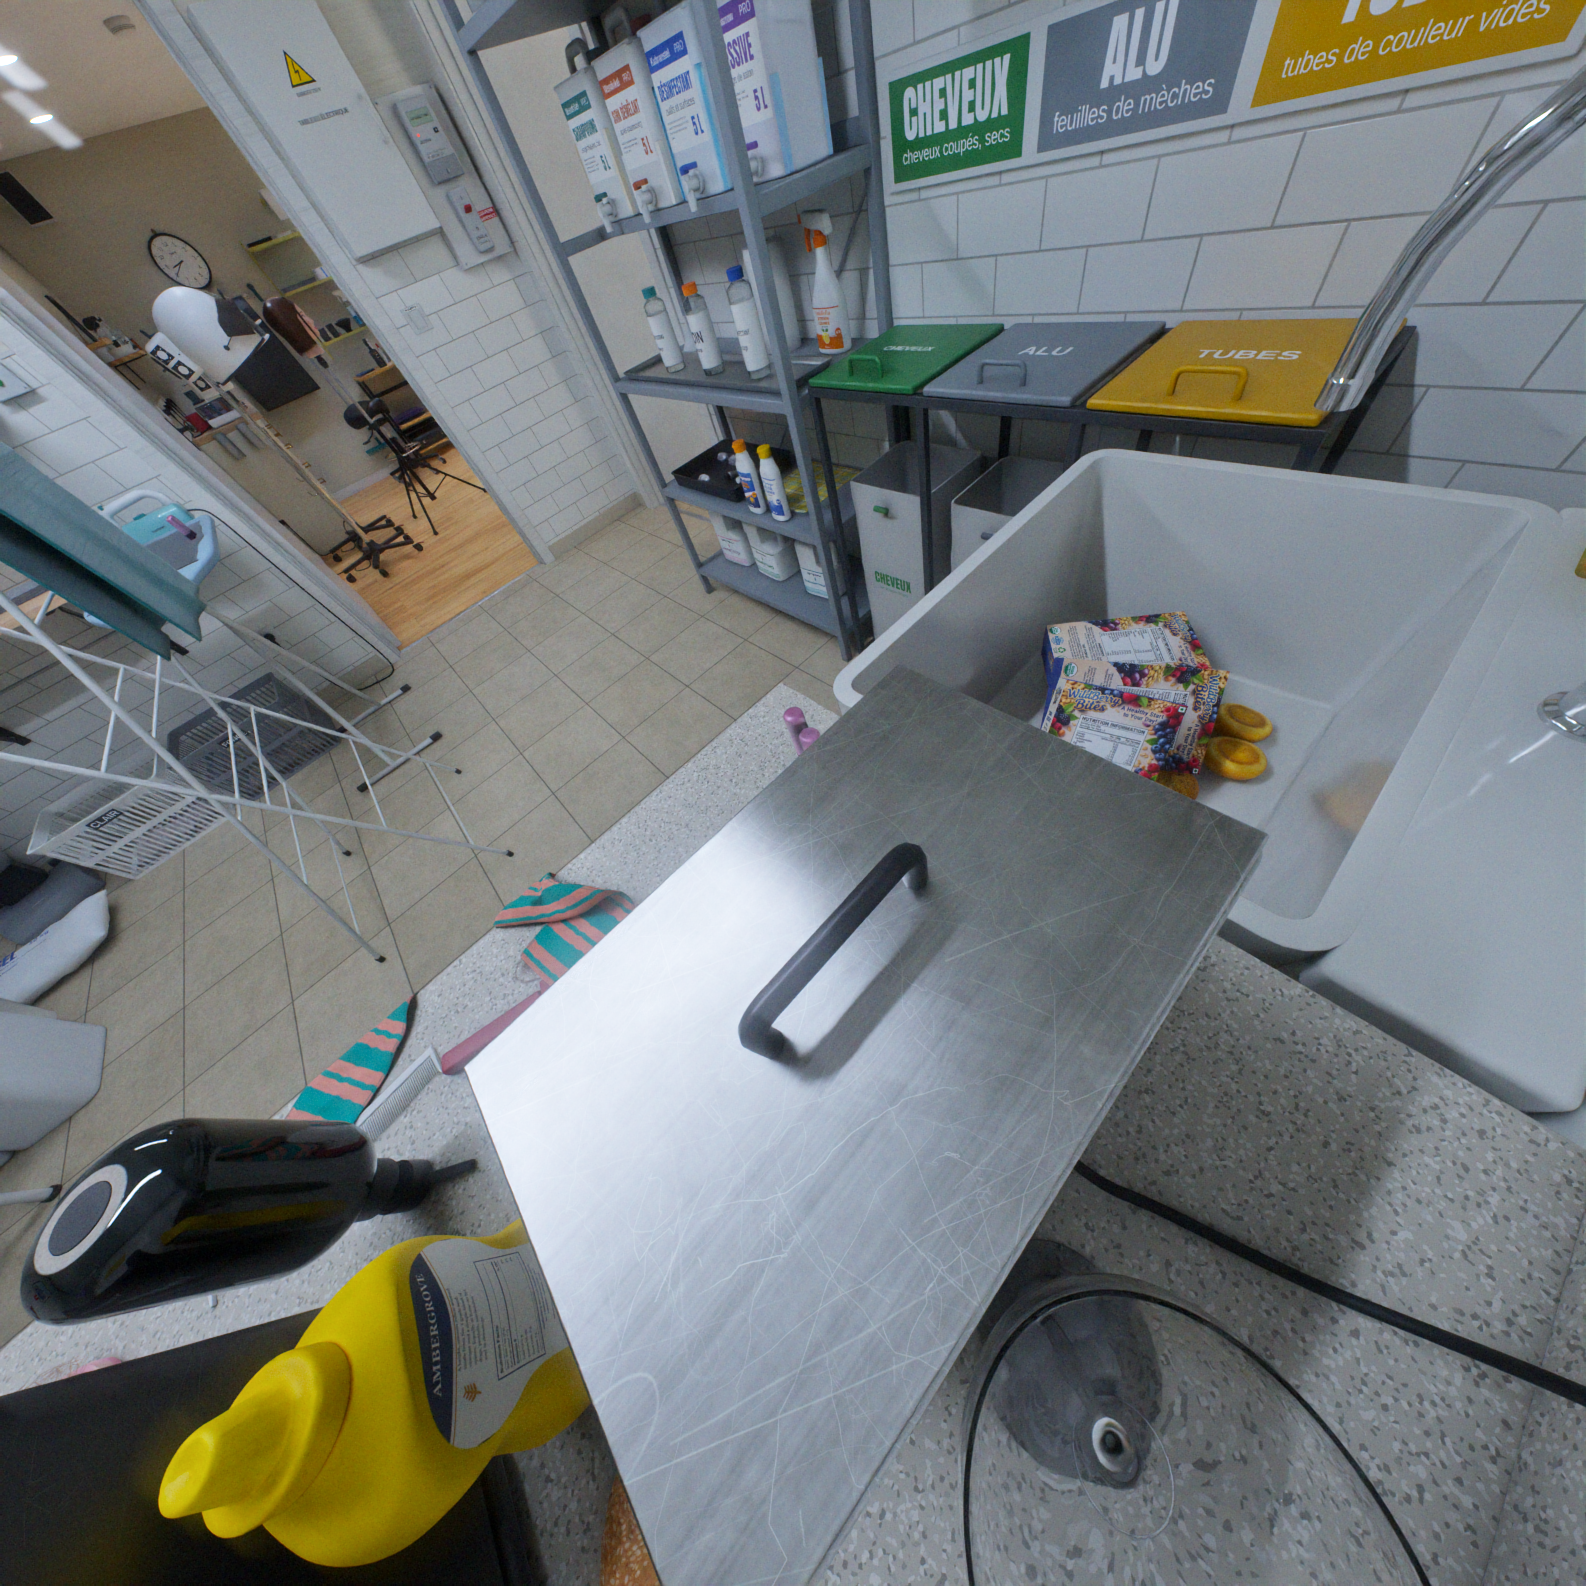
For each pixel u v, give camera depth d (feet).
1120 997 0.520
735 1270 0.464
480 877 5.589
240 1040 5.053
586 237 4.949
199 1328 1.115
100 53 8.171
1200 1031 1.021
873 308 4.368
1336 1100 0.918
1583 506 2.531
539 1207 0.528
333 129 5.830
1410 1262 0.793
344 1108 1.319
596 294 7.903
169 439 6.529
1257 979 1.049
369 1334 0.634
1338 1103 0.915
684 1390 0.427
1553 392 2.377
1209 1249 0.849
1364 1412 0.725
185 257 12.343
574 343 8.153
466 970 1.496
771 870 0.699
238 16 5.151
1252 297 2.828
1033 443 4.192
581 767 6.263
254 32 5.247
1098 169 2.909
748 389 4.439
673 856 1.566
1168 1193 0.898
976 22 2.857
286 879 6.292
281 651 6.306
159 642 3.479
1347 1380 0.744
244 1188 0.817
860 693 2.024
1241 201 2.634
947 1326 0.414
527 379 8.363
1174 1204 0.888
